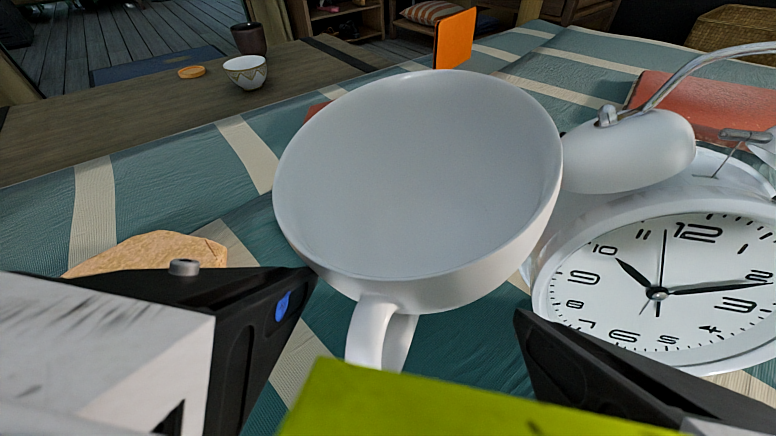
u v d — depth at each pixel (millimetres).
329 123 139
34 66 2378
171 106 715
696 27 1189
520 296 213
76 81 2113
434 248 149
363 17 2571
